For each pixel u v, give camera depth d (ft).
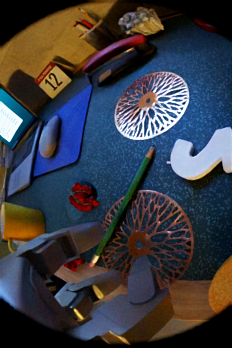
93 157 0.808
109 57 0.766
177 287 0.384
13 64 1.311
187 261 0.397
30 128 1.669
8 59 1.192
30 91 1.907
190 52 0.569
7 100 1.306
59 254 0.331
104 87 0.946
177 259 0.419
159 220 0.504
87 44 1.292
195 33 0.564
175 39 0.656
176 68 0.607
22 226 0.842
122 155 0.684
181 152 0.467
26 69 1.476
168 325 1.955
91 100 0.999
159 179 0.545
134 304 0.177
